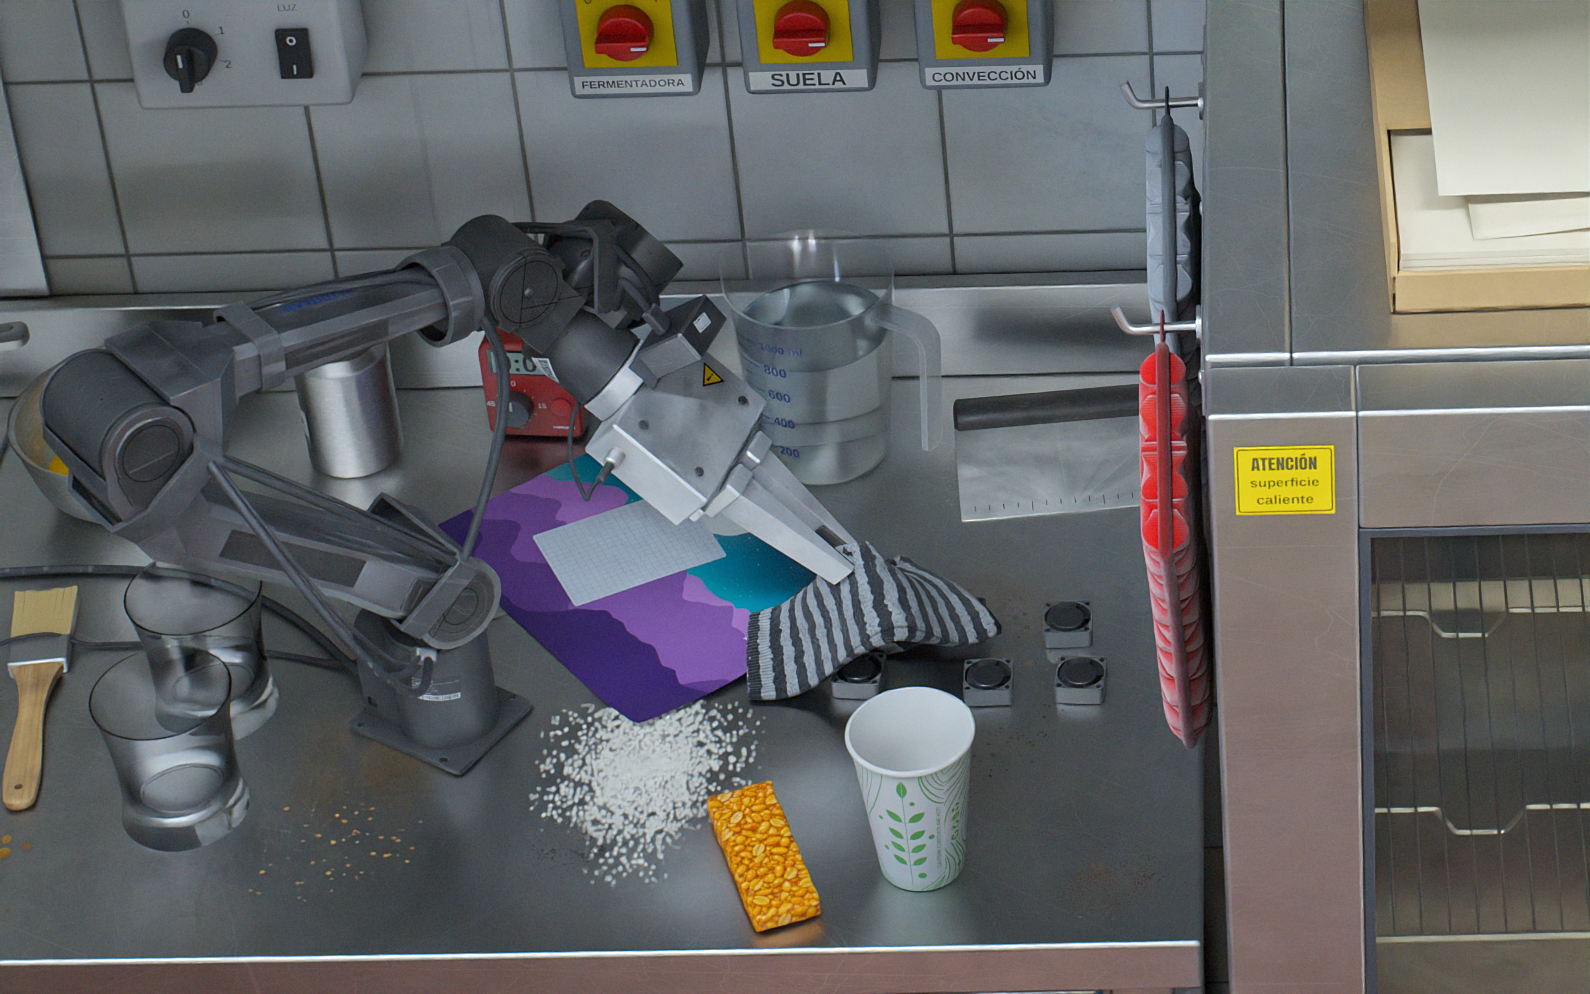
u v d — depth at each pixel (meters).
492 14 2.863
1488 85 2.212
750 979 2.530
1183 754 2.655
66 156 2.930
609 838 2.606
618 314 2.628
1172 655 2.249
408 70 2.889
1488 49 2.242
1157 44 2.873
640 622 2.782
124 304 2.978
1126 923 2.527
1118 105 2.902
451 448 2.953
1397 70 2.230
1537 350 2.091
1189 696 2.277
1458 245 2.113
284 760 2.677
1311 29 2.352
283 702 2.726
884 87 2.894
